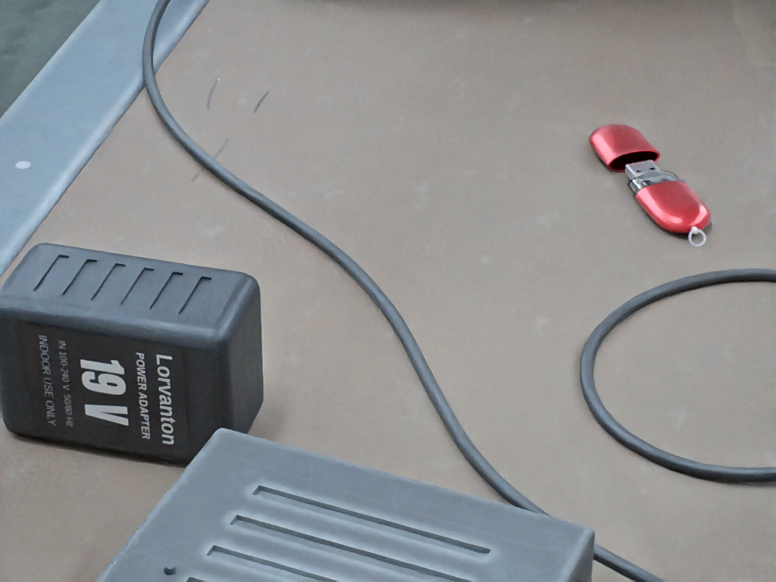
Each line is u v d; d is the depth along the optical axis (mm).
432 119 737
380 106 745
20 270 579
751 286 654
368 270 661
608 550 554
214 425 570
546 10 804
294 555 507
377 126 734
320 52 777
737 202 693
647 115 739
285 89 755
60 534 559
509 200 694
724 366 620
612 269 661
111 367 567
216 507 521
